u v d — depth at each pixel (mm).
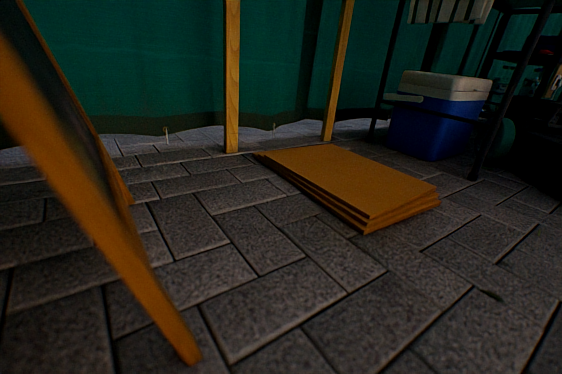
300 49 1147
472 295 483
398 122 1215
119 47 816
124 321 373
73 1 716
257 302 421
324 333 387
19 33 267
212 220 608
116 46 811
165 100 951
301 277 478
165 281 442
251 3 948
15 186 654
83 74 790
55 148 165
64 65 757
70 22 728
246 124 1138
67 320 364
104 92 839
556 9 1435
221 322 385
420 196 769
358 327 401
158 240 527
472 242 635
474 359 374
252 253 524
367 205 667
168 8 844
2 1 266
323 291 455
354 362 354
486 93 1195
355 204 666
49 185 674
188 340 306
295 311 414
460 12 801
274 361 345
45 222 541
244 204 682
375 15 1344
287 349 360
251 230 589
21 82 146
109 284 425
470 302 467
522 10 1540
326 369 342
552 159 937
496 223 729
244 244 545
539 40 1811
